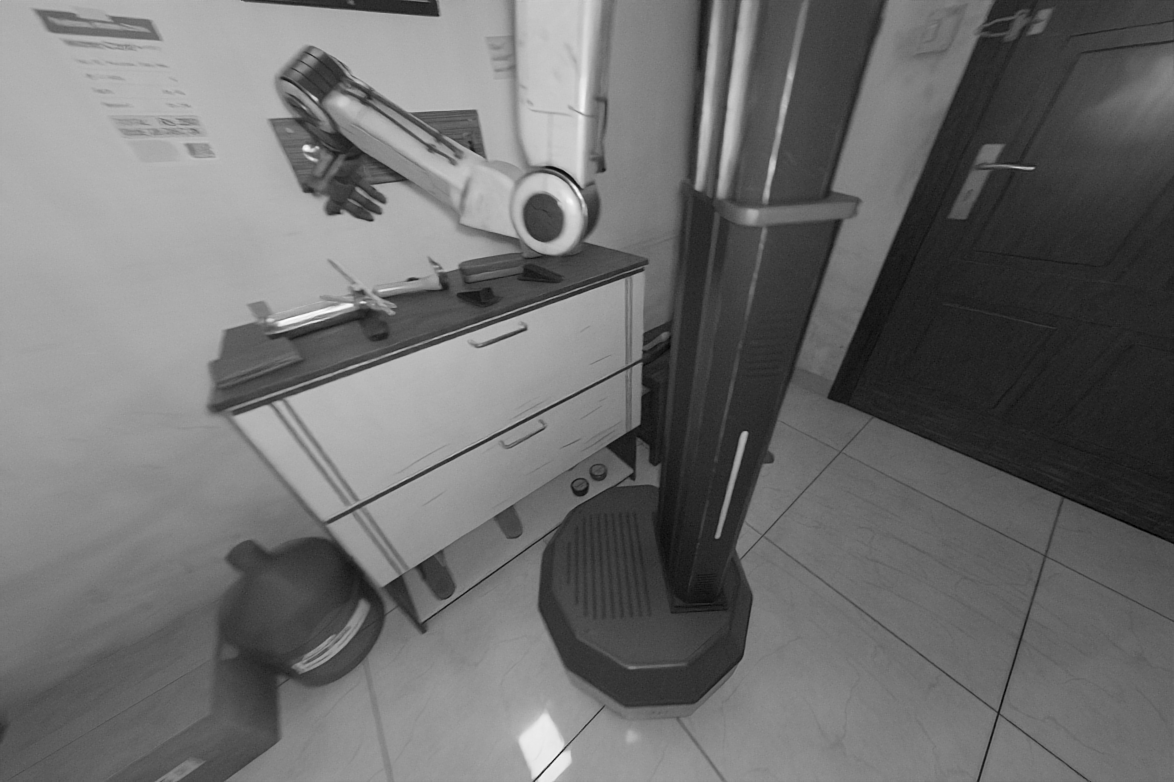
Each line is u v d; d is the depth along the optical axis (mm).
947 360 1409
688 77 1195
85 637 844
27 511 699
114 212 611
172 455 797
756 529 1286
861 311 1570
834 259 1571
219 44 602
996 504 1301
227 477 880
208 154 645
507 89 889
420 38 751
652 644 804
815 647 992
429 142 448
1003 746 818
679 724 884
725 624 826
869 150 1338
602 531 1037
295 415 600
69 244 597
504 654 1028
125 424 730
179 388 757
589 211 440
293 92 433
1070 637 972
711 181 435
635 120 1143
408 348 667
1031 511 1270
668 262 1533
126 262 642
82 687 807
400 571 892
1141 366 1062
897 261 1398
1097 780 768
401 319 729
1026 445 1327
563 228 431
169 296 691
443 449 814
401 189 844
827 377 1805
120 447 740
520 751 865
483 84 854
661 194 1344
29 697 828
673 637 812
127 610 872
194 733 754
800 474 1467
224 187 674
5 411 631
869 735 847
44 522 720
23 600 750
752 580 1146
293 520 1025
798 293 396
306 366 596
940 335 1395
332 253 817
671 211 1414
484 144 910
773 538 1254
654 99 1153
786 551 1214
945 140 1176
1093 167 992
